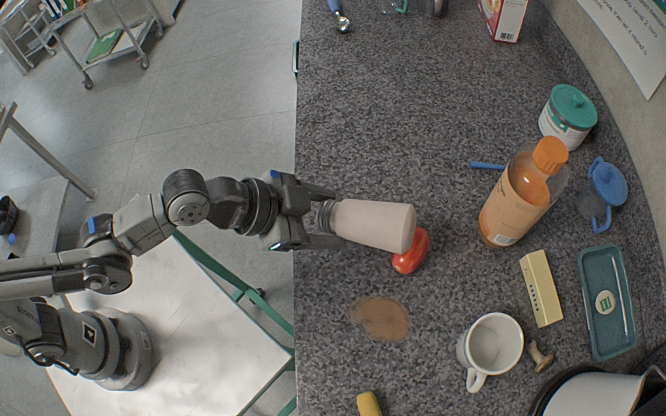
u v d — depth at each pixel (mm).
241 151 1738
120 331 477
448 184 569
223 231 1571
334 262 534
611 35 443
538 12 677
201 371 490
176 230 759
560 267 494
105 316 455
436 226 542
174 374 490
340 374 468
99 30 2190
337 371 470
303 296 518
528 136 595
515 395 426
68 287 215
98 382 442
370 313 499
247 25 2196
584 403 307
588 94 567
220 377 485
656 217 420
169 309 534
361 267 528
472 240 528
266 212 332
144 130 1889
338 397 455
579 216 524
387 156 599
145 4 1996
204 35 2215
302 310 509
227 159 1727
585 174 554
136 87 2077
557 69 665
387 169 589
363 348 480
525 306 478
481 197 555
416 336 480
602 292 458
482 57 686
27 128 2175
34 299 327
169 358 501
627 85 448
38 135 2090
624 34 403
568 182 551
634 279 464
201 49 2143
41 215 1436
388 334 485
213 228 1582
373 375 463
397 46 712
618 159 504
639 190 451
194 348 506
